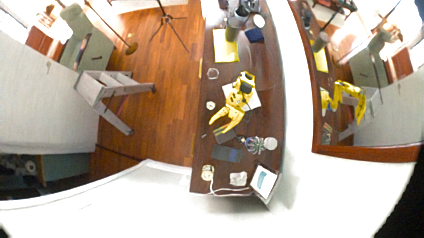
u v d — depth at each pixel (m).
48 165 0.832
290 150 0.529
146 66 1.845
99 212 0.369
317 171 0.291
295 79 0.576
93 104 0.931
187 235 0.357
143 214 0.473
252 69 0.739
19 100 0.559
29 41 1.307
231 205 0.633
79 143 1.291
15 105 0.507
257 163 0.582
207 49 0.815
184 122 1.554
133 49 1.945
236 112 0.392
